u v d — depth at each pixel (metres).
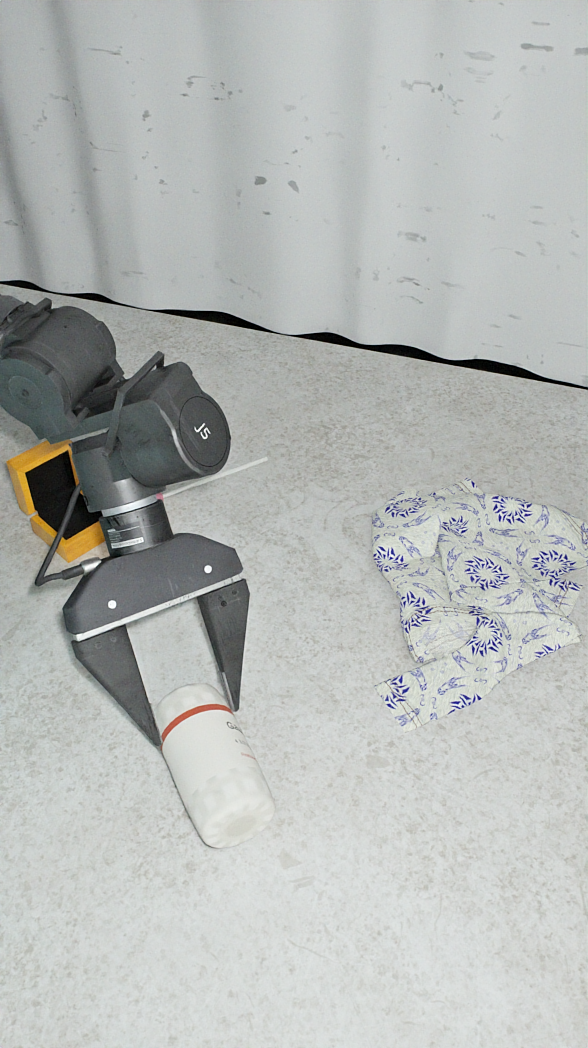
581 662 0.795
